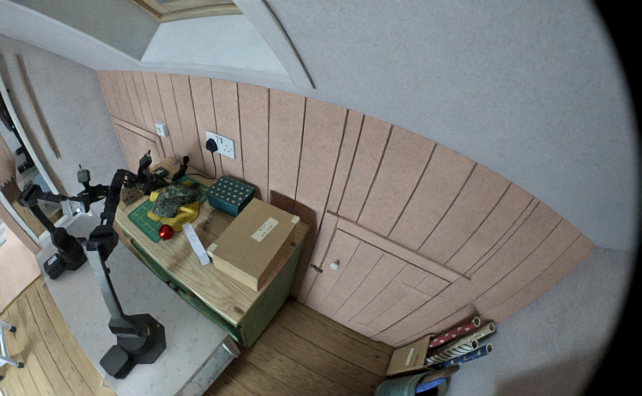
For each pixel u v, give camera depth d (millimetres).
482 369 429
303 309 1363
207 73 730
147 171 915
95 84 1375
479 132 286
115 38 650
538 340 235
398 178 569
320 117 620
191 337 724
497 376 325
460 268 555
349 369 1038
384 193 625
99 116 1520
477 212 442
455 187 462
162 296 841
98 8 531
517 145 224
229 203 900
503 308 466
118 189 744
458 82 220
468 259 520
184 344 702
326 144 661
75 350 1061
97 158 1648
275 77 535
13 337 976
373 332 1091
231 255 696
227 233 756
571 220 198
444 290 626
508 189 349
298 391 990
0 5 288
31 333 1057
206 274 770
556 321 195
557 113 103
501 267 435
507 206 366
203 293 718
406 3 156
